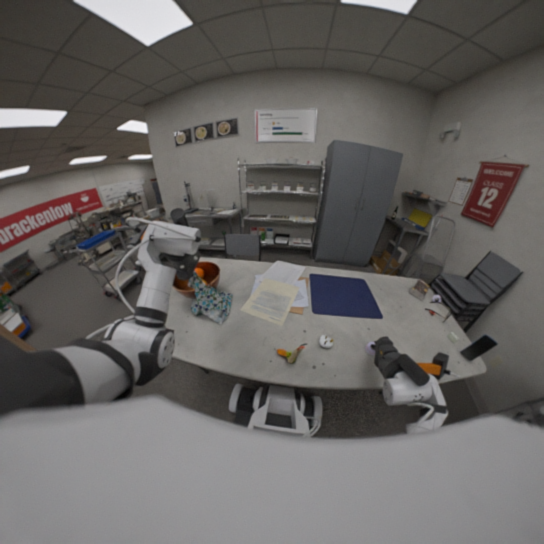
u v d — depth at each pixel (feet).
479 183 2.160
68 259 9.326
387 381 0.838
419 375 0.660
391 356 1.068
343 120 4.471
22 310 3.937
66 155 5.577
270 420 1.167
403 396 0.685
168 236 0.872
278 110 4.682
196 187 7.674
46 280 6.692
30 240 6.459
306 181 6.673
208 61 2.681
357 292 2.546
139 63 1.848
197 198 8.117
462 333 1.545
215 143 5.997
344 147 4.304
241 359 1.638
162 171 7.150
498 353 1.612
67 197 9.229
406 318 1.986
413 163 4.725
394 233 7.233
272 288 2.650
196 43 1.755
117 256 5.110
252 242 4.482
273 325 2.043
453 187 3.227
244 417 2.281
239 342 1.825
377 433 2.053
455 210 3.340
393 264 6.597
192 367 3.541
